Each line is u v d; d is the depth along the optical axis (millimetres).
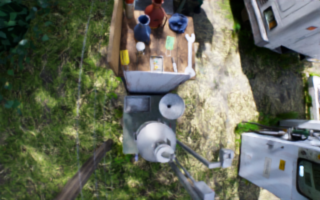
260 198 1971
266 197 1996
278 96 2203
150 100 1465
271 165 1304
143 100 1501
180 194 1760
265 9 1415
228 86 2022
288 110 2234
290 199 999
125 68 956
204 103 1932
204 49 2014
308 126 1515
